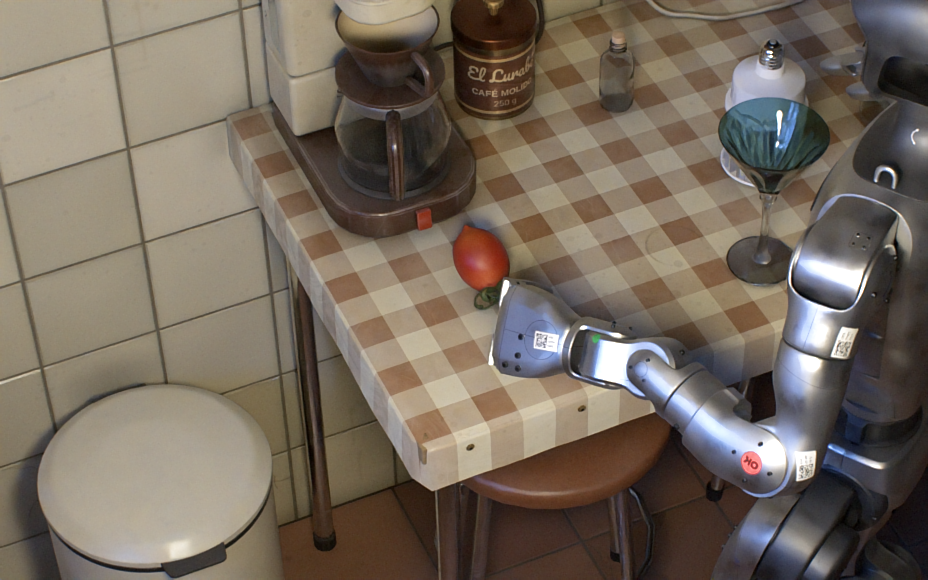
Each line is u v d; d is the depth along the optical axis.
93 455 2.627
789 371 1.912
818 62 2.610
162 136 2.541
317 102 2.439
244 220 2.684
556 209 2.438
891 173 1.901
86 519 2.572
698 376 1.996
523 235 2.410
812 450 1.931
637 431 2.600
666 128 2.530
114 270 2.648
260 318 2.810
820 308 1.884
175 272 2.693
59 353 2.701
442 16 2.597
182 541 2.556
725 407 1.969
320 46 2.387
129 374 2.777
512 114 2.541
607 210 2.436
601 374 2.034
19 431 2.762
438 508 2.369
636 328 2.311
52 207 2.541
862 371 2.044
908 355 2.004
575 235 2.409
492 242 2.313
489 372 2.270
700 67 2.606
